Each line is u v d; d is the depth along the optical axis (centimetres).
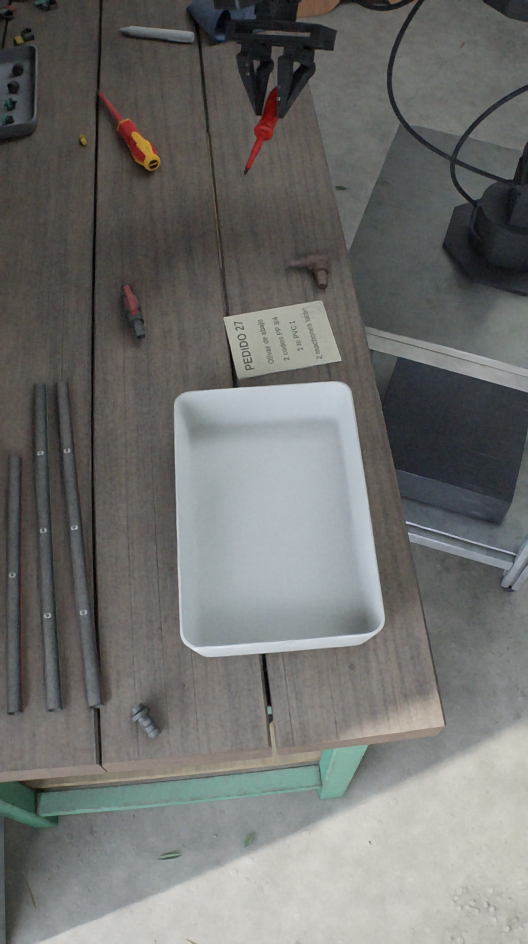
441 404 176.4
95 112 128.1
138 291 109.3
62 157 122.5
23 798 137.5
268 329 106.0
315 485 95.1
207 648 80.1
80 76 132.6
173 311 107.6
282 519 93.1
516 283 125.2
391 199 134.9
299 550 91.3
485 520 174.6
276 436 98.2
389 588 89.5
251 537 92.0
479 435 172.7
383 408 175.8
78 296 108.9
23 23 140.9
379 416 100.0
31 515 93.4
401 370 180.5
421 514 175.2
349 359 104.0
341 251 112.8
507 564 171.9
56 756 80.6
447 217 133.0
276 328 106.1
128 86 131.0
